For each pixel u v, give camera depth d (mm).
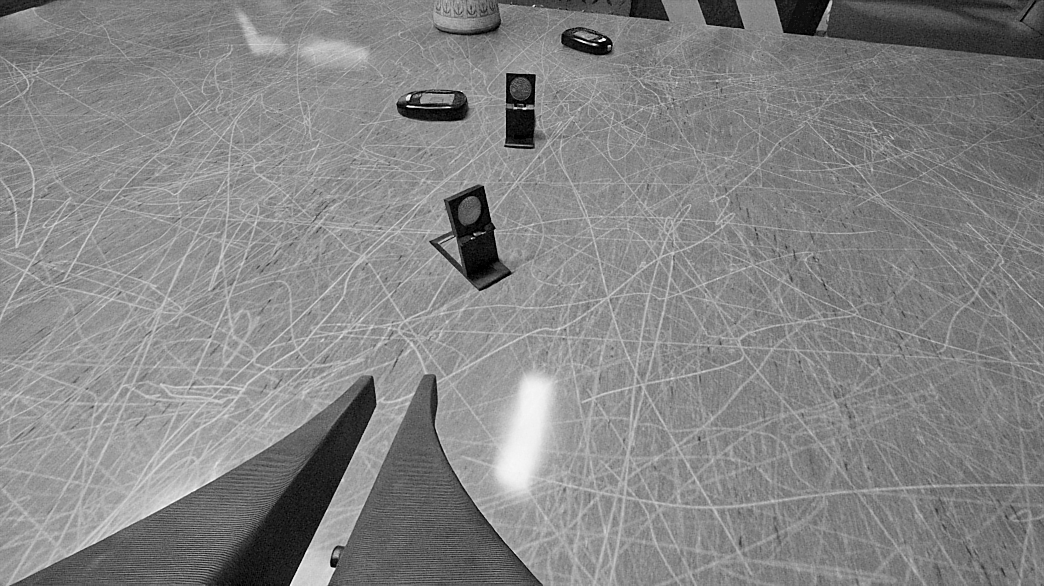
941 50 722
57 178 449
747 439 272
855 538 235
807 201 438
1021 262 382
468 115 551
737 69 659
